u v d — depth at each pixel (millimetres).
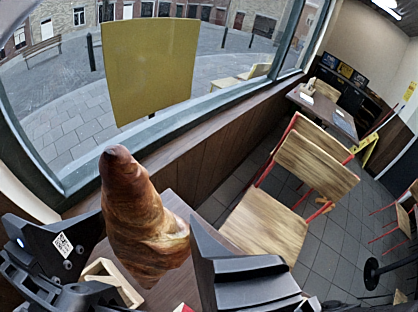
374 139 1648
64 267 52
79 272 64
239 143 989
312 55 1704
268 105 1028
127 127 1598
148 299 228
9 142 116
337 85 2472
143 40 619
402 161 1375
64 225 65
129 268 103
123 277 242
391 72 1674
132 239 88
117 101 739
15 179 139
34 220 154
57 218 249
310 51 1656
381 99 2108
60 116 1526
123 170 71
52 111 1562
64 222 68
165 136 480
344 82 2333
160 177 460
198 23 761
